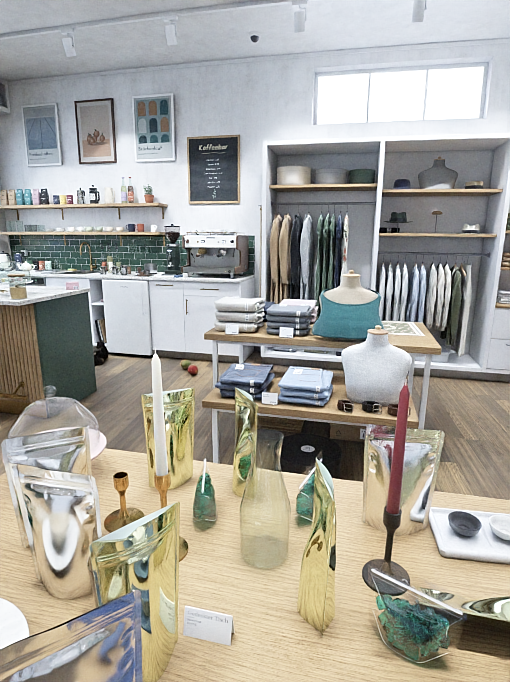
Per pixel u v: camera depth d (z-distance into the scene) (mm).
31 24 3699
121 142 4934
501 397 3708
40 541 694
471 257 4358
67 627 400
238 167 4678
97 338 5008
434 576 754
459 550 793
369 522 890
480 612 609
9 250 5625
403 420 670
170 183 4916
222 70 4498
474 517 862
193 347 4675
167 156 4828
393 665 593
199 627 633
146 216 5076
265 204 4180
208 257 4657
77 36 3939
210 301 4504
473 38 3900
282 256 4286
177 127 4747
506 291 4095
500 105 4003
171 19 3507
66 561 686
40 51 4257
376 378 2171
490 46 3910
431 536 858
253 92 4481
